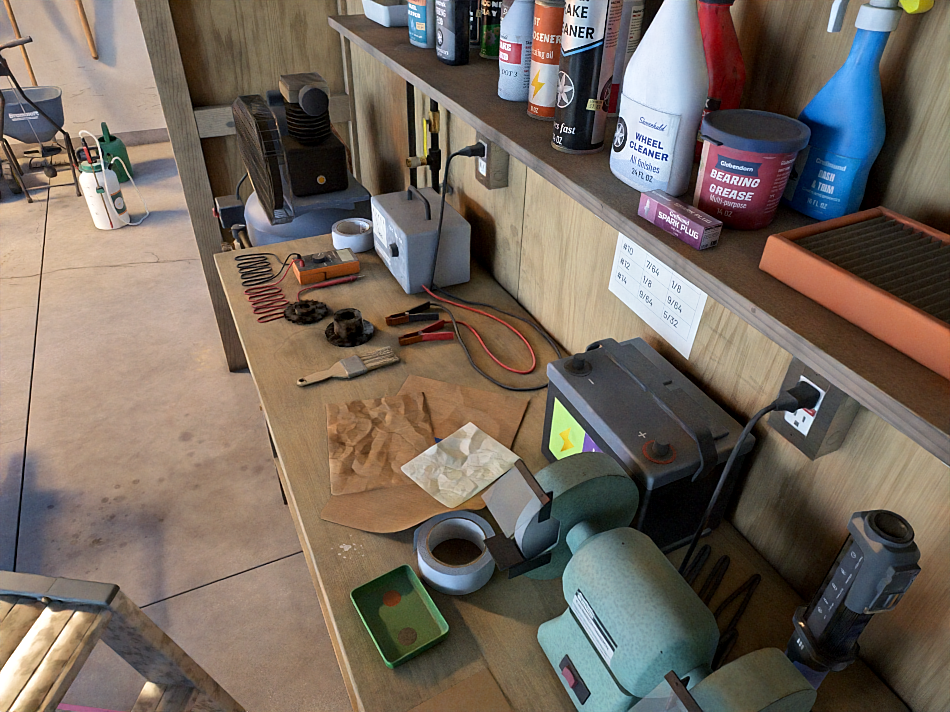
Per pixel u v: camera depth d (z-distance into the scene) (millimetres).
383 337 1383
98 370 2694
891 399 448
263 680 1701
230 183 2332
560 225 1266
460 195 1671
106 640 1097
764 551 967
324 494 1039
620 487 816
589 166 777
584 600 726
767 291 557
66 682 946
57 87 3937
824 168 649
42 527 2066
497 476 1074
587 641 765
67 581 1048
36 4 4092
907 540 566
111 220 3661
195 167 2214
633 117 696
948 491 690
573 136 797
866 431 762
